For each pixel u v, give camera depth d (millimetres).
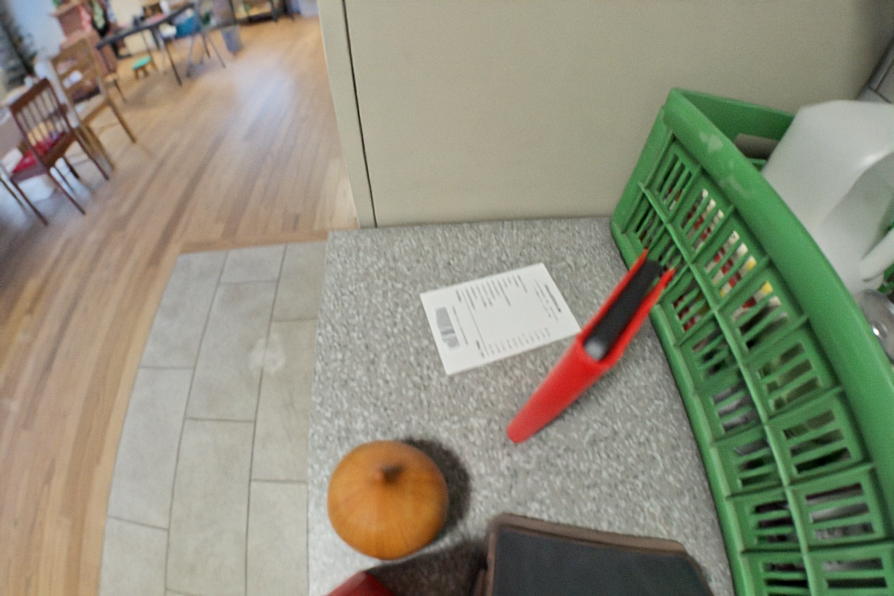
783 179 233
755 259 177
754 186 166
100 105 1831
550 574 156
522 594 139
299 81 2679
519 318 300
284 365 1204
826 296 122
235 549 813
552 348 284
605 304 134
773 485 148
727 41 216
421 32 218
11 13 2833
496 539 183
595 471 223
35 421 936
